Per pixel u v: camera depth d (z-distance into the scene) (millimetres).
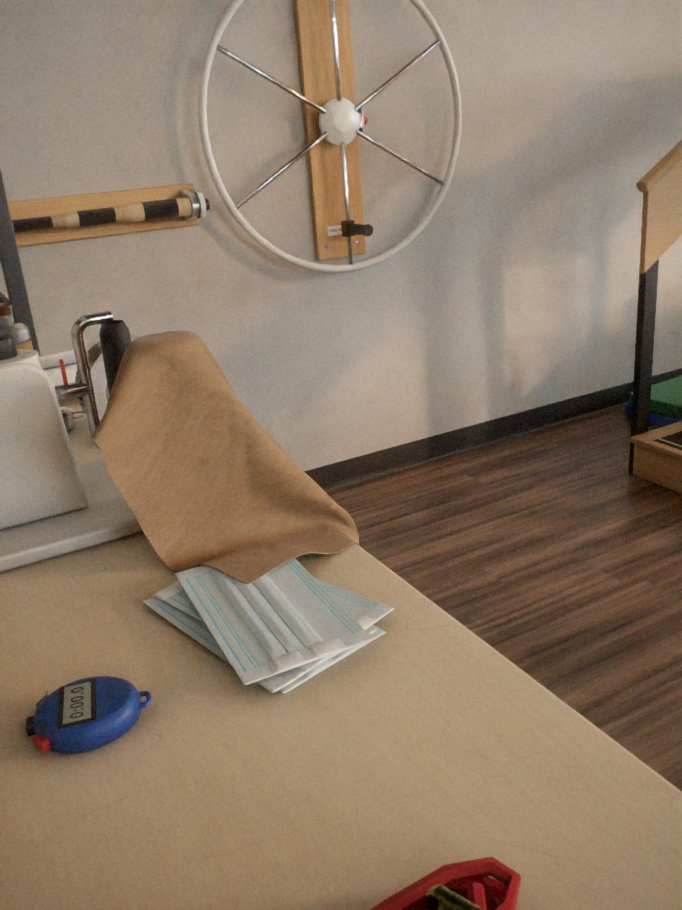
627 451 3069
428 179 2781
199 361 682
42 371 761
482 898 355
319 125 2470
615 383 3516
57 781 479
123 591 686
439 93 2708
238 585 645
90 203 2259
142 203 2244
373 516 2712
